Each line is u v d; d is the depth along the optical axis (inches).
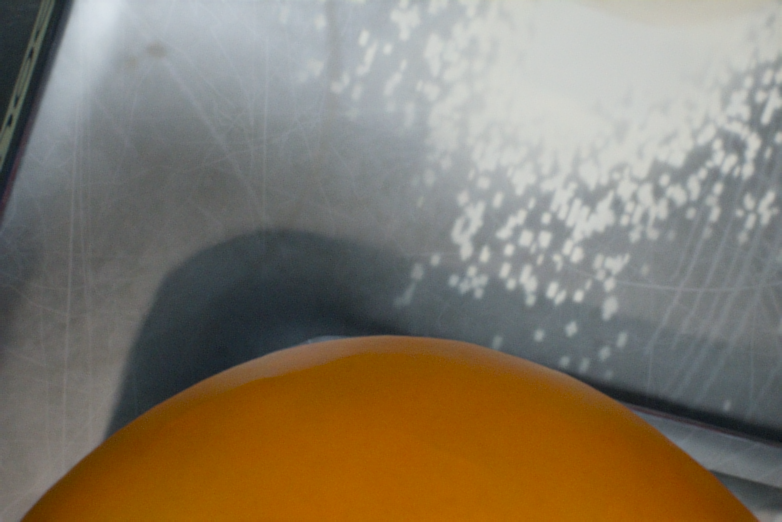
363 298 15.14
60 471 14.84
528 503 4.67
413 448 4.76
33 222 14.32
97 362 14.71
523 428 4.92
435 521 4.56
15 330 14.48
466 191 15.14
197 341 14.88
